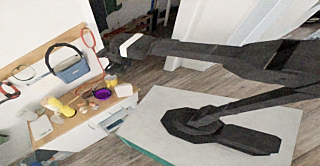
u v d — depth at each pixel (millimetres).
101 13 1956
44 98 881
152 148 482
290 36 1303
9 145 1280
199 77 1393
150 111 593
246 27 1002
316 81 143
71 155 1351
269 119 407
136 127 566
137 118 595
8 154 1416
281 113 405
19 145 1370
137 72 1865
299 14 1069
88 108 797
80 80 1004
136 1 2131
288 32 1312
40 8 544
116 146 1226
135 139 531
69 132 802
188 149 436
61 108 722
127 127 583
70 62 796
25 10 527
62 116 843
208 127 400
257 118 420
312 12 1185
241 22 902
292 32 1325
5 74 683
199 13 1017
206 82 1318
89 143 1210
